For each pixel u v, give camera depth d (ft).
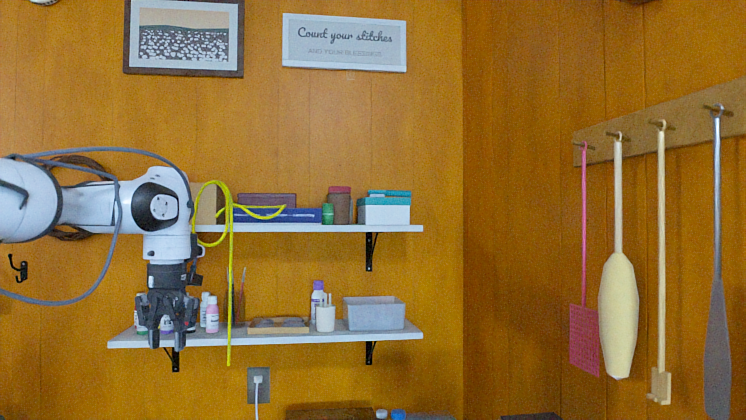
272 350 4.844
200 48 4.734
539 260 3.546
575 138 3.000
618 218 2.468
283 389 4.852
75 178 4.591
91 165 4.514
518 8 3.879
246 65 4.859
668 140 2.234
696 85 2.132
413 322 5.071
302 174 4.924
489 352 4.448
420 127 5.122
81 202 2.669
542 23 3.499
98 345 4.593
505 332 4.112
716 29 2.024
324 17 4.924
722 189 1.999
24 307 4.498
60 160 4.474
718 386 1.856
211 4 4.761
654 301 2.387
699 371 2.106
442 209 5.141
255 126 4.862
